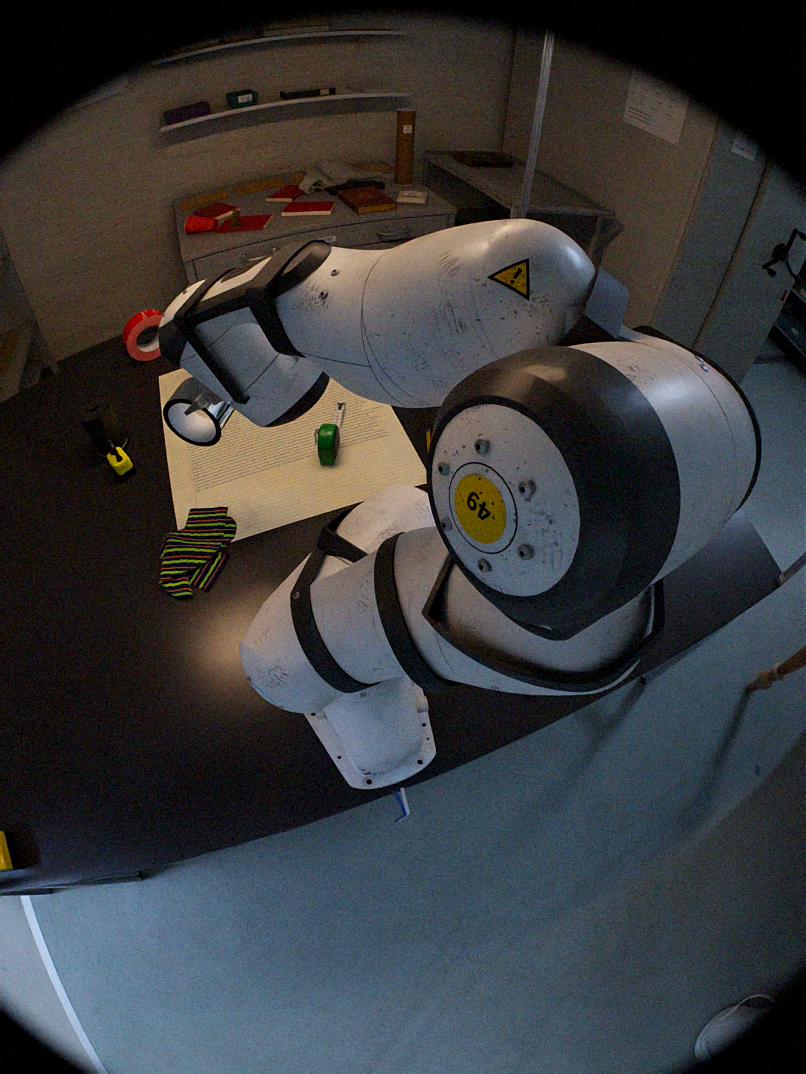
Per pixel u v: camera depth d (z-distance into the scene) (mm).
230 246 1420
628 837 1332
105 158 1345
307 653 414
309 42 1173
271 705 789
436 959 1174
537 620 193
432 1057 1007
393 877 1293
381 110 1620
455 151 1753
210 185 1720
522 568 170
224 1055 973
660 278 1536
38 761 715
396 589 348
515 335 214
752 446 207
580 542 153
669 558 175
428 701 799
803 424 2269
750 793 1367
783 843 1263
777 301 1678
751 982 1013
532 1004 1089
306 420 1058
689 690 1549
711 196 1124
